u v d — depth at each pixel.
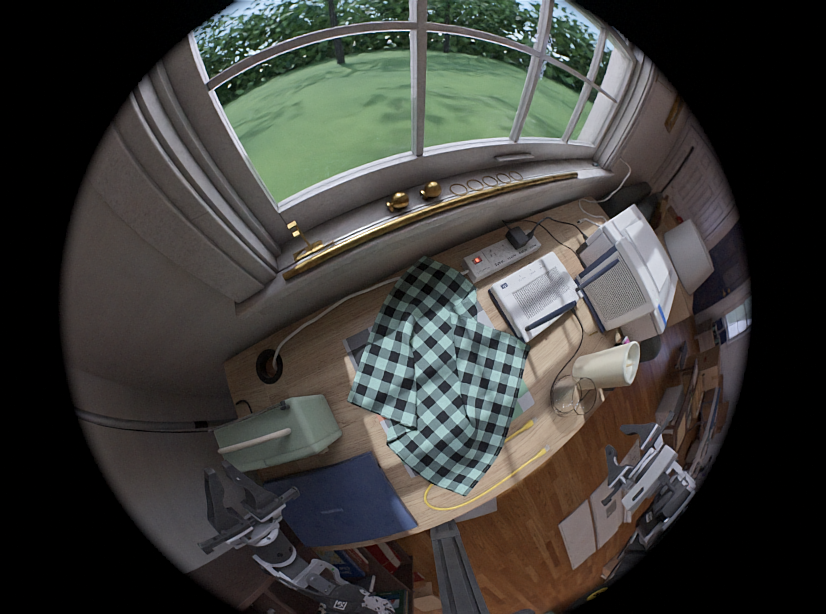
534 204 0.563
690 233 0.272
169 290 0.199
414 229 0.364
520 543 0.677
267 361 0.485
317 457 0.369
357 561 0.421
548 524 0.709
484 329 0.453
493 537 0.739
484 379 0.419
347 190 0.328
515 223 0.560
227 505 0.348
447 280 0.487
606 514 0.571
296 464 0.360
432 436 0.384
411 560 0.663
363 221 0.365
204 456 0.417
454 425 0.390
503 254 0.489
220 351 0.430
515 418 0.388
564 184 0.435
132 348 0.184
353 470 0.342
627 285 0.318
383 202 0.380
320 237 0.357
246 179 0.208
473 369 0.417
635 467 0.112
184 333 0.291
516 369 0.424
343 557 0.410
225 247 0.218
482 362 0.430
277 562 0.080
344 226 0.363
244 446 0.224
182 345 0.311
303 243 0.354
